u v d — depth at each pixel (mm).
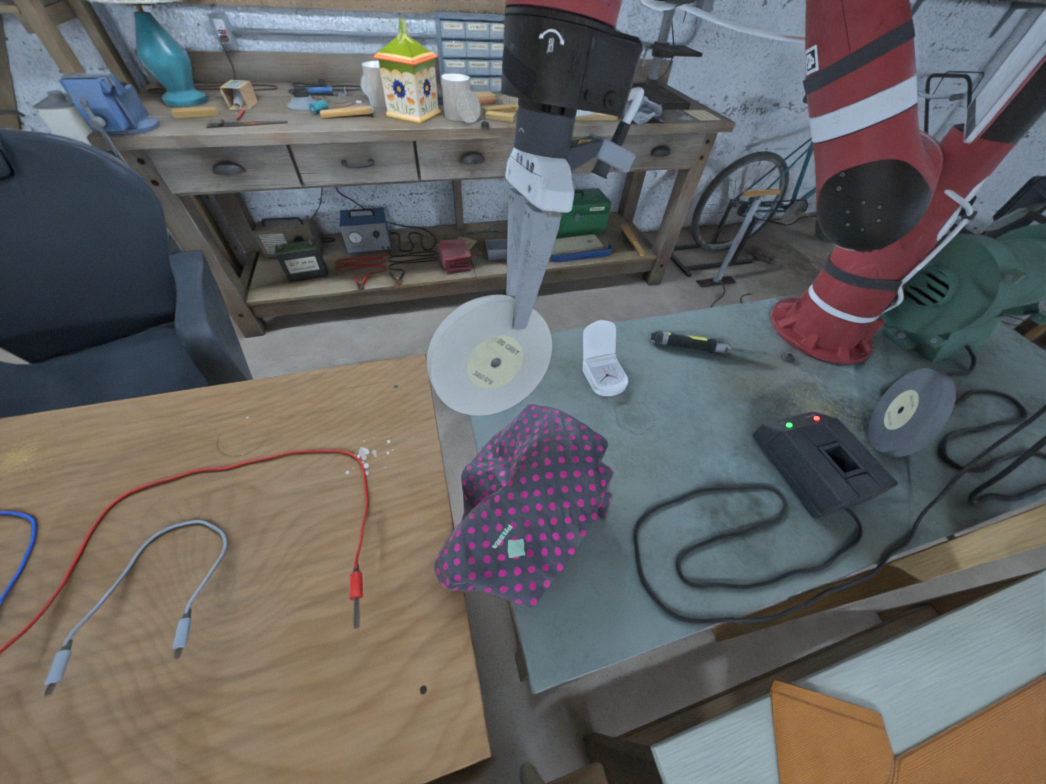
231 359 978
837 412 711
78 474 541
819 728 459
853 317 753
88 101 1083
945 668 511
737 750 445
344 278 1931
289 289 1847
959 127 570
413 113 1429
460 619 460
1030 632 546
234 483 548
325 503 539
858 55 444
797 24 2096
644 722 1063
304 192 2032
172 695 399
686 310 2275
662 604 480
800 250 2833
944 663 515
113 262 1128
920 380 610
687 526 553
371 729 393
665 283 2440
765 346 817
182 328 916
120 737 376
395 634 446
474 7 1660
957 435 695
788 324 840
